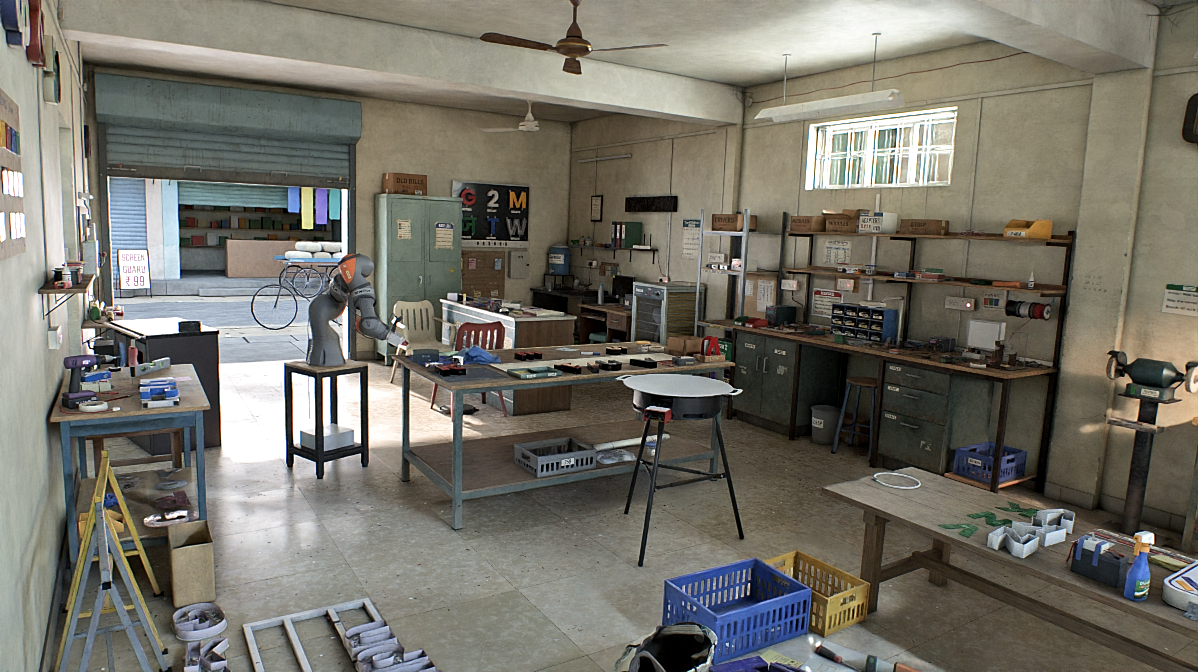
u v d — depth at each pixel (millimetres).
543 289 9650
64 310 4085
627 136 8845
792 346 5981
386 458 5144
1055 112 4761
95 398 3198
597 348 5215
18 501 2220
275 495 4358
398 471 4882
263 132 7765
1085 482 4624
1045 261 4860
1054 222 4800
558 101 6321
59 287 3014
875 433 5318
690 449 4902
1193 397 4179
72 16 4321
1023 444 5030
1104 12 3887
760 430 6283
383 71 5336
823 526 4210
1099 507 4621
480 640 2909
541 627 3024
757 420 6419
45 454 2937
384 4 4863
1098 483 4588
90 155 6740
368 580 3363
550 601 3242
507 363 4501
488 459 4527
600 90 6311
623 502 4480
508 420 6302
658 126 8331
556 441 4598
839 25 4945
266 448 5253
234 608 3060
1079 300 4617
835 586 3476
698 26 5123
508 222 9578
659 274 8427
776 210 6881
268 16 4887
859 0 4408
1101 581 2465
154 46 4709
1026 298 4977
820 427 5883
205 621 2939
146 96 7040
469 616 3087
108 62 6901
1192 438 4190
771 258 6959
